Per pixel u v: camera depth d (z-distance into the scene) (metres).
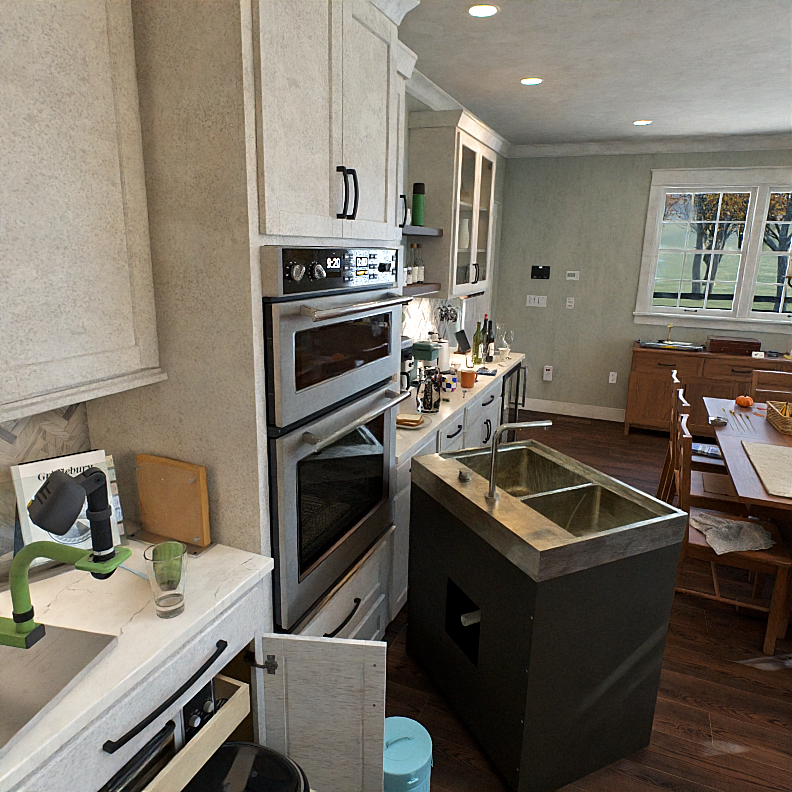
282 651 1.557
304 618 1.723
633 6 2.448
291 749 1.636
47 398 1.254
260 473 1.502
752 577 3.120
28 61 1.125
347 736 1.609
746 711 2.253
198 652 1.323
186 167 1.374
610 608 1.800
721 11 2.475
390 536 2.421
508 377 4.247
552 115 4.468
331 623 1.977
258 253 1.387
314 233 1.570
